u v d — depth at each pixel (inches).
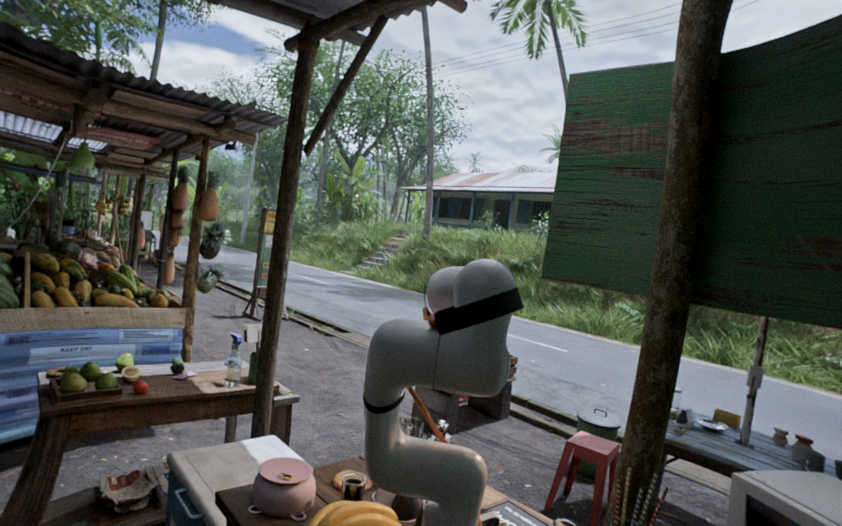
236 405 78.11
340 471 42.54
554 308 449.54
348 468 43.34
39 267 117.96
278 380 171.52
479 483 24.06
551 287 518.48
